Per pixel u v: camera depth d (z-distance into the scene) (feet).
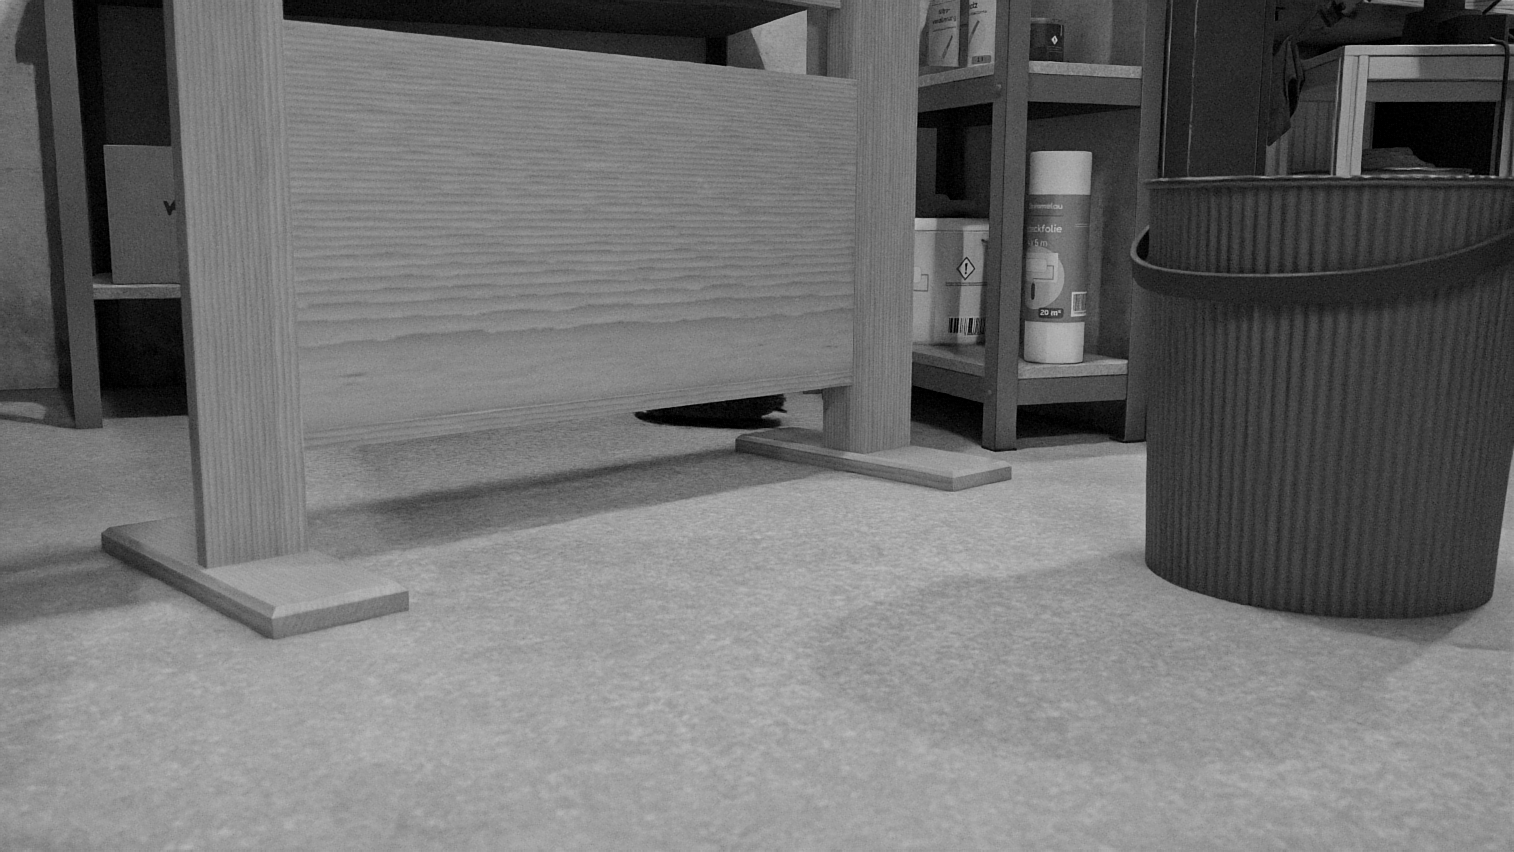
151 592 3.632
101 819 2.279
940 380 6.267
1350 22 9.307
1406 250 3.267
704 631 3.319
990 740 2.641
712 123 4.703
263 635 3.270
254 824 2.263
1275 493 3.469
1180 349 3.644
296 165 3.698
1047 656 3.144
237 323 3.570
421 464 5.488
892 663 3.090
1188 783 2.446
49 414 6.773
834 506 4.741
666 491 4.982
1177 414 3.681
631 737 2.647
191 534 3.975
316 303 3.784
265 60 3.539
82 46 7.533
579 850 2.177
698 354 4.784
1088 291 6.511
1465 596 3.505
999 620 3.421
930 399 7.486
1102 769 2.506
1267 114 5.924
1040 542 4.237
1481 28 7.415
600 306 4.463
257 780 2.438
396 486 5.047
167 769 2.484
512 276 4.215
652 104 4.513
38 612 3.447
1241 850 2.189
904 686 2.940
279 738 2.633
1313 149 10.305
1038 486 5.108
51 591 3.637
